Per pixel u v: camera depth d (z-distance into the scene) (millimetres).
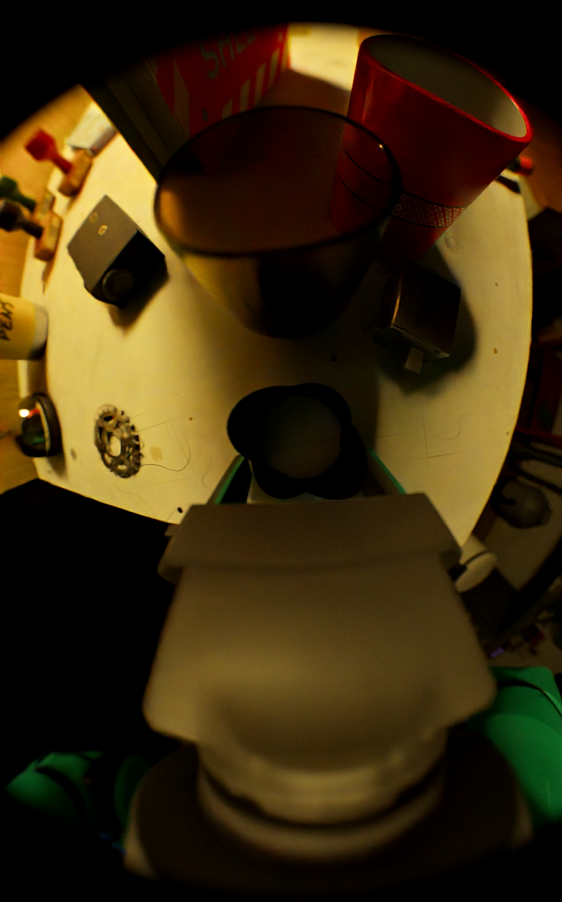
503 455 132
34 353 78
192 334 102
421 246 63
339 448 131
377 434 128
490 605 842
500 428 123
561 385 652
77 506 1273
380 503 58
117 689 1648
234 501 94
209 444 130
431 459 134
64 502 890
